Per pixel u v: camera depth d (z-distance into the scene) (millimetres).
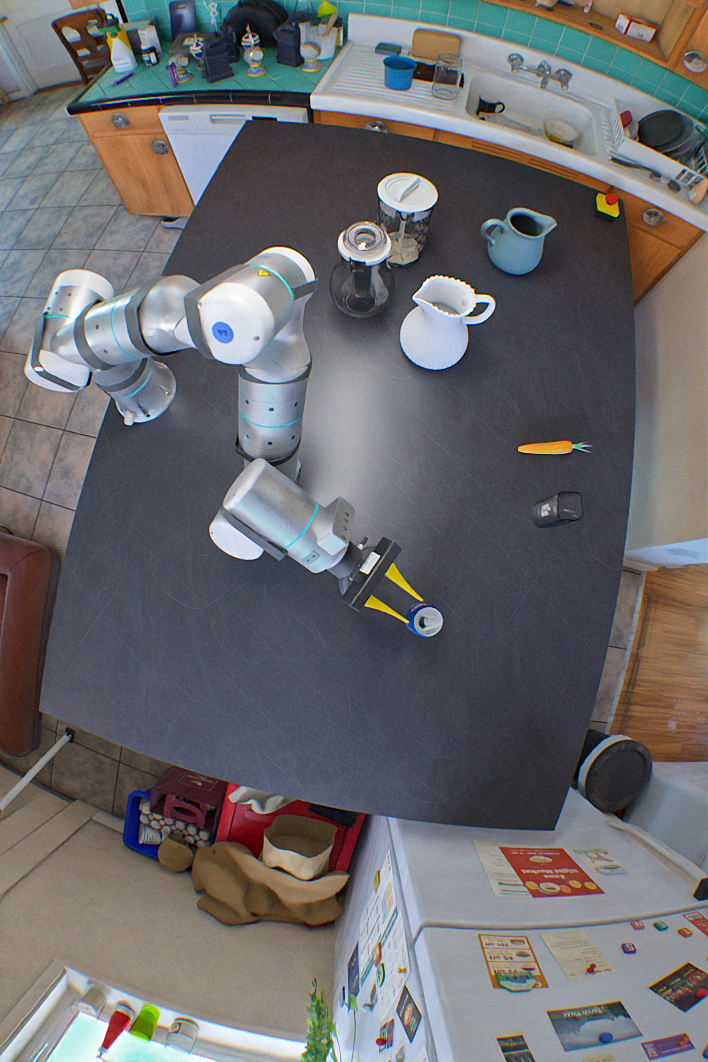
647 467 1634
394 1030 487
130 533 1033
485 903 720
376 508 1043
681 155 1205
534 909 695
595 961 497
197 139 1479
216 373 1091
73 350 635
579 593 1014
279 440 746
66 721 962
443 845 974
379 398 1081
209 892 1265
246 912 1224
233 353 546
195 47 1178
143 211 2061
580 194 1200
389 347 1101
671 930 549
